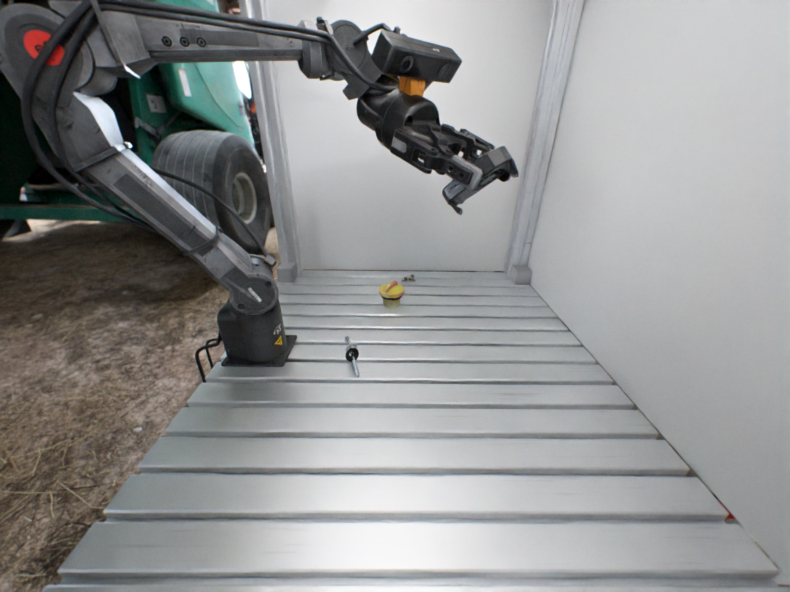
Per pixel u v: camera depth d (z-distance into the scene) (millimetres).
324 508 303
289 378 460
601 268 495
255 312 439
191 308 2212
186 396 1491
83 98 297
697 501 314
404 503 308
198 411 404
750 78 291
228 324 462
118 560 265
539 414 407
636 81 428
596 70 513
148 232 3772
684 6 358
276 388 441
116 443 1267
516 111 658
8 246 3276
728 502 306
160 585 252
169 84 2585
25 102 271
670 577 267
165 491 315
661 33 389
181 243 379
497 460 349
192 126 3274
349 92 409
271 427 384
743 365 294
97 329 1970
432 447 363
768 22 278
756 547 280
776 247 270
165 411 1411
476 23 593
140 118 2664
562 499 313
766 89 279
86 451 1234
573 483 328
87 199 338
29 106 274
